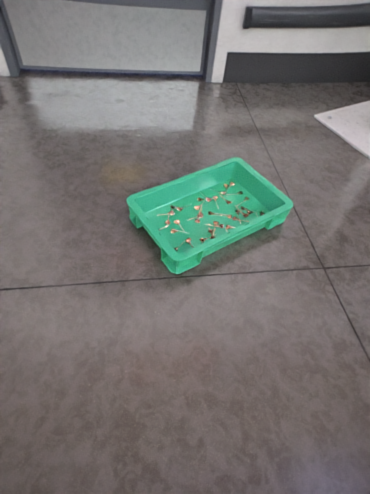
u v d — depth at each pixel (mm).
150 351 923
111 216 1223
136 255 1122
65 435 788
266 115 1744
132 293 1030
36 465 752
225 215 1271
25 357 889
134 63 1847
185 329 971
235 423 831
